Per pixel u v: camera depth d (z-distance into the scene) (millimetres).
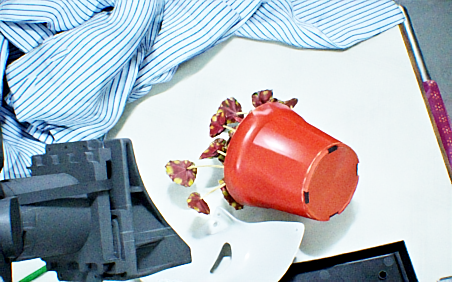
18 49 1155
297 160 1042
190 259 792
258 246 1089
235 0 1270
